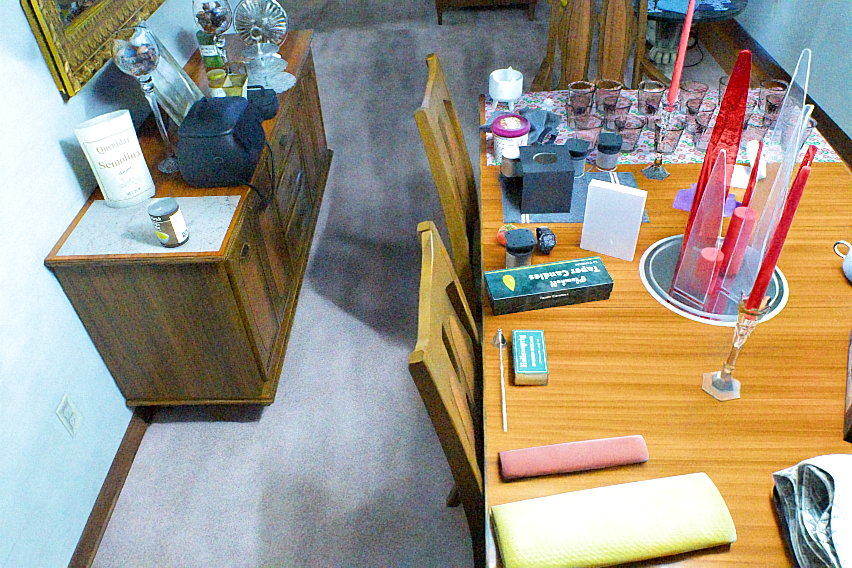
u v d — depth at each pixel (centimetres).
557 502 106.4
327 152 318.6
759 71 403.7
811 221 165.8
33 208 164.6
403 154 345.1
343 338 244.9
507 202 177.8
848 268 145.2
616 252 157.8
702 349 135.0
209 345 190.0
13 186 157.2
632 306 145.7
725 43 438.8
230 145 180.7
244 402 206.0
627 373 131.2
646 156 192.9
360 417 216.9
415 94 398.8
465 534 184.2
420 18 498.5
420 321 106.8
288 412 219.9
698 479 108.3
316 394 225.2
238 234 181.5
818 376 128.1
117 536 188.6
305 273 274.8
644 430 120.7
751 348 134.5
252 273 194.6
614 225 153.4
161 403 207.2
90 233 175.3
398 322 249.9
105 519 192.1
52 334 171.3
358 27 490.5
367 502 193.3
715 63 412.6
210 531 188.6
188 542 186.3
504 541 101.1
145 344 190.2
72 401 178.6
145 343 189.9
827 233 161.9
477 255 203.4
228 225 174.9
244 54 227.7
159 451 210.4
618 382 129.6
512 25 478.3
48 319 169.7
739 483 111.6
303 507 193.0
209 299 177.7
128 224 177.6
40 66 168.6
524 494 112.1
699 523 102.1
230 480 201.1
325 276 272.7
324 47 463.7
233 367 196.3
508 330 141.9
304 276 273.3
